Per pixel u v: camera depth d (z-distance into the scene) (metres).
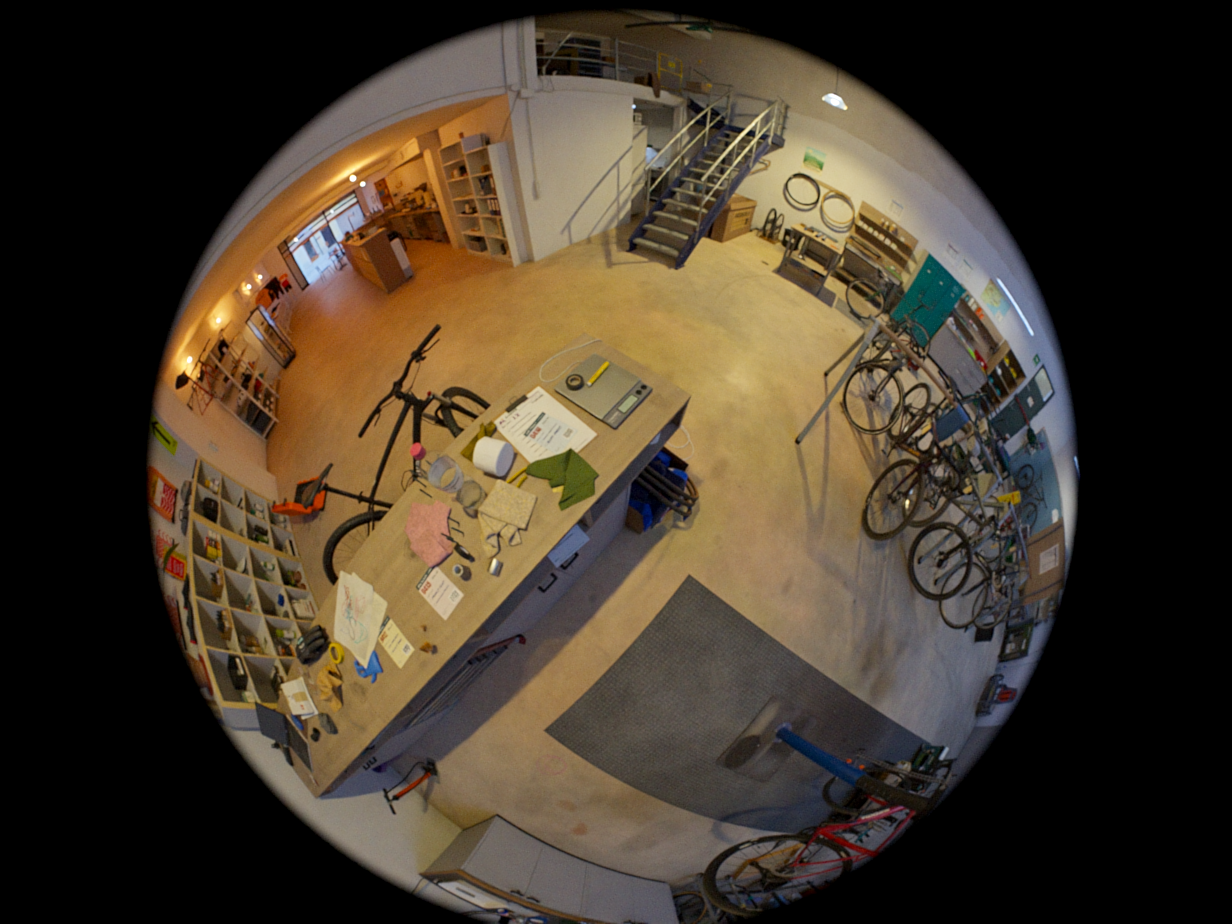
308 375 2.661
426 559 0.727
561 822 0.924
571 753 1.219
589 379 0.976
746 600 1.609
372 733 0.472
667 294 2.799
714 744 1.215
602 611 1.609
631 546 1.765
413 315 2.868
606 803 1.030
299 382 2.632
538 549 0.775
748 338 2.529
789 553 1.715
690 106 1.869
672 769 1.151
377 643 0.630
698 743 1.229
